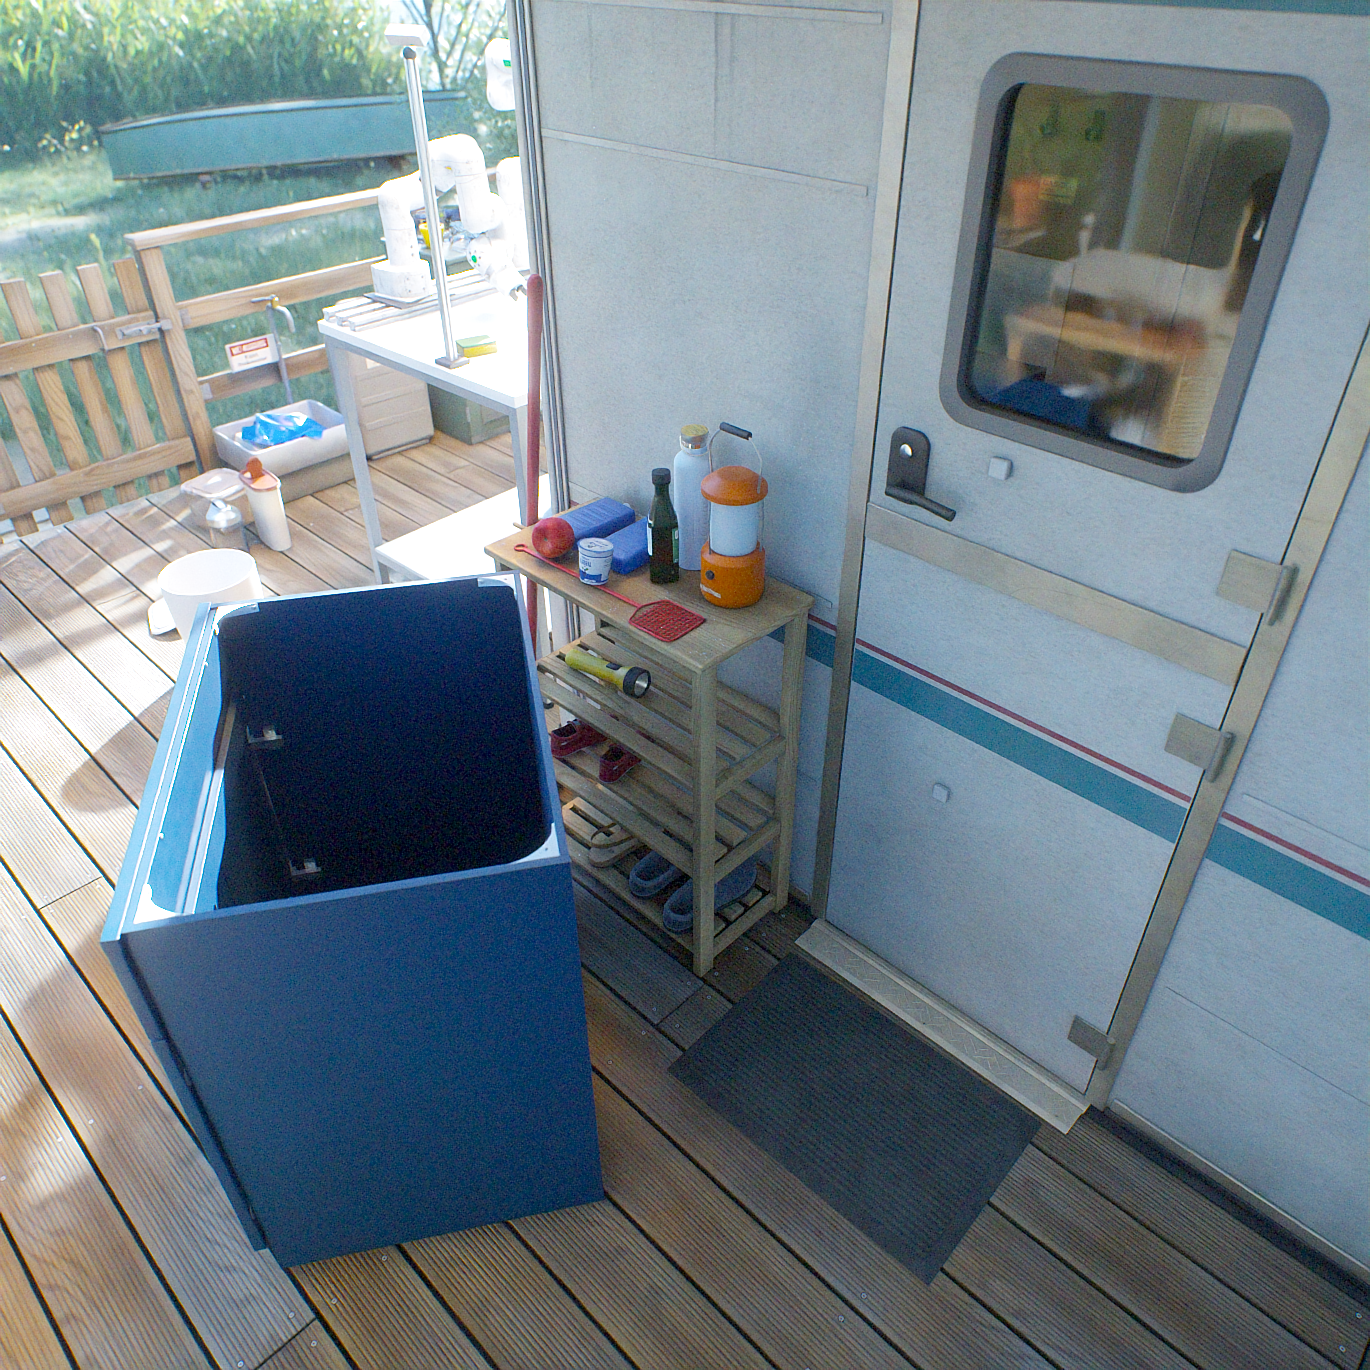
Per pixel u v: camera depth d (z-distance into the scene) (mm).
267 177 11165
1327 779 1380
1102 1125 1929
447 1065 1518
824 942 2264
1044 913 1835
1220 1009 1663
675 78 1630
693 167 1680
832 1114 1938
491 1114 1609
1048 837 1754
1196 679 1445
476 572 3084
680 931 2189
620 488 2166
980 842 1871
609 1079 2006
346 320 2780
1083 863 1726
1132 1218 1802
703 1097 1972
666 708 2095
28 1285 1711
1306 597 1300
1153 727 1525
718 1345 1635
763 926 2305
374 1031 1443
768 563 1952
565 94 1805
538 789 2219
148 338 3692
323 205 3931
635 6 1625
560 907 1381
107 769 2733
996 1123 1922
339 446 3981
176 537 3738
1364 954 1450
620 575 1943
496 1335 1648
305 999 1378
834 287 1590
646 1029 2095
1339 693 1322
